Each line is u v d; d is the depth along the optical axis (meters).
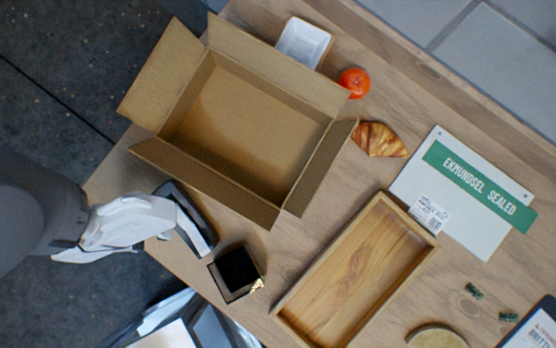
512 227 0.872
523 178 0.878
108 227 0.584
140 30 1.893
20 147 1.869
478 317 0.862
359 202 0.881
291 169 0.884
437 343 0.833
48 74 1.888
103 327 1.812
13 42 1.900
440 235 0.874
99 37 1.894
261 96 0.895
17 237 0.453
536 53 0.609
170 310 1.664
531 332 0.854
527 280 0.865
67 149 1.865
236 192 0.757
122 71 1.882
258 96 0.895
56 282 1.828
